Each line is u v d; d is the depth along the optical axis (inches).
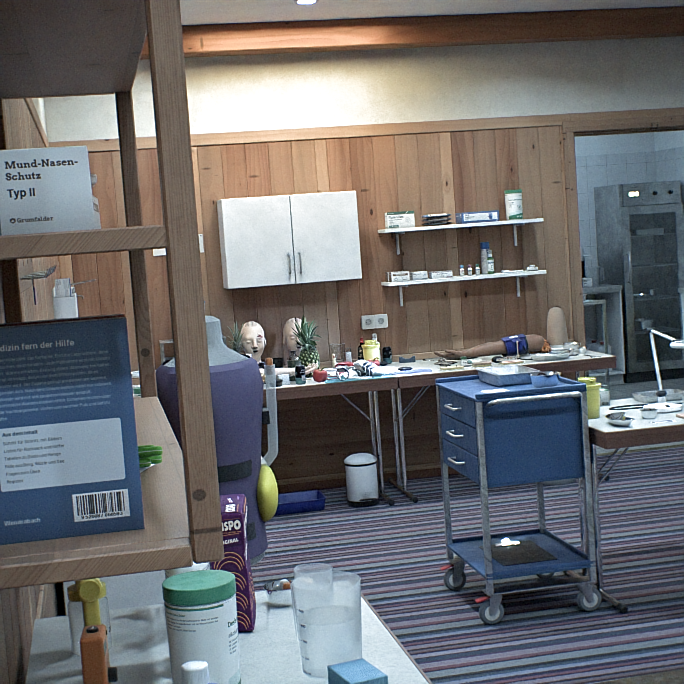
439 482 302.56
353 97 299.95
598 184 465.05
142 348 91.30
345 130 299.86
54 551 46.91
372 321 304.21
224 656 71.90
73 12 57.97
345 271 292.42
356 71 299.61
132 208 90.39
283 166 297.92
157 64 44.96
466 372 279.46
